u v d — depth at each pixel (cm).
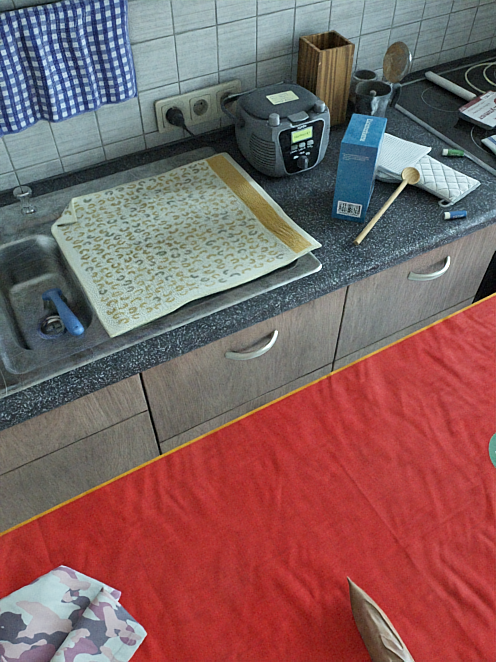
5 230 114.6
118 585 80.9
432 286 129.2
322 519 87.1
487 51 166.9
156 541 85.0
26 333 111.4
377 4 137.6
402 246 110.5
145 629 77.1
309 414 99.6
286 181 125.1
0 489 100.6
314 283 103.9
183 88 127.4
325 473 92.2
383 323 129.8
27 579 81.6
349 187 109.7
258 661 74.5
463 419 98.7
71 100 111.4
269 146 118.0
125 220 116.4
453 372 105.4
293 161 122.5
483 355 108.0
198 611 78.6
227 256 108.8
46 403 88.1
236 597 79.8
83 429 100.6
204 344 98.0
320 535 85.5
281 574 81.8
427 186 120.4
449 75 157.2
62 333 111.9
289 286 103.4
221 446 95.5
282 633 76.7
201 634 76.7
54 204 119.9
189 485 90.9
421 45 153.4
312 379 131.4
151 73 121.3
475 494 89.6
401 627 77.1
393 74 134.1
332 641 76.0
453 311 144.4
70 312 102.9
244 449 95.1
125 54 110.2
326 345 123.6
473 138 135.6
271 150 118.5
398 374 105.2
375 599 79.5
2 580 81.5
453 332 111.9
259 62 132.5
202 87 129.6
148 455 118.1
